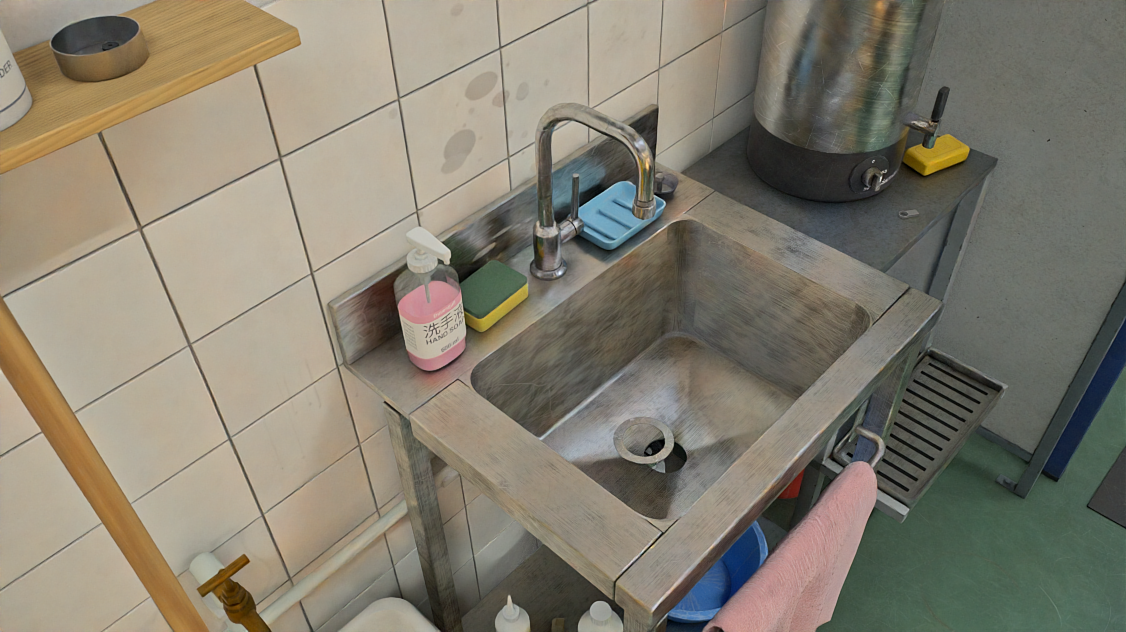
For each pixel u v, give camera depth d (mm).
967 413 1717
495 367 1177
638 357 1449
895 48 1280
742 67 1543
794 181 1453
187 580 1136
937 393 1754
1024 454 1870
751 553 1586
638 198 1044
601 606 1425
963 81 1558
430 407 1095
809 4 1269
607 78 1283
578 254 1293
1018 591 1776
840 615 1749
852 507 1073
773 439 1048
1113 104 1409
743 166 1542
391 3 952
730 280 1354
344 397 1191
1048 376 1741
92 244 834
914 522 1893
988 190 1630
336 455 1235
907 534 1873
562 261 1269
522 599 1625
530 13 1109
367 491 1326
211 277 948
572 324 1267
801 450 1036
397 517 1334
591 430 1347
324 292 1076
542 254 1233
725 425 1348
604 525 971
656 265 1365
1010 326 1743
